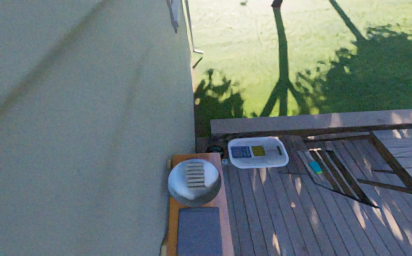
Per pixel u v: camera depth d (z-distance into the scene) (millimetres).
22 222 91
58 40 122
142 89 295
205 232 324
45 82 114
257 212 1183
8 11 92
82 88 147
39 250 97
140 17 316
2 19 89
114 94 195
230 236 322
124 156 210
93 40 171
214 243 311
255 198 1238
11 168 89
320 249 1042
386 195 1220
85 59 156
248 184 1304
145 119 290
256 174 1351
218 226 330
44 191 104
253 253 1040
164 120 424
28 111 101
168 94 502
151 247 262
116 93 200
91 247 141
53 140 114
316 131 1141
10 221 86
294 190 1264
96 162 152
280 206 1199
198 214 344
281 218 1152
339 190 730
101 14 191
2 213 83
